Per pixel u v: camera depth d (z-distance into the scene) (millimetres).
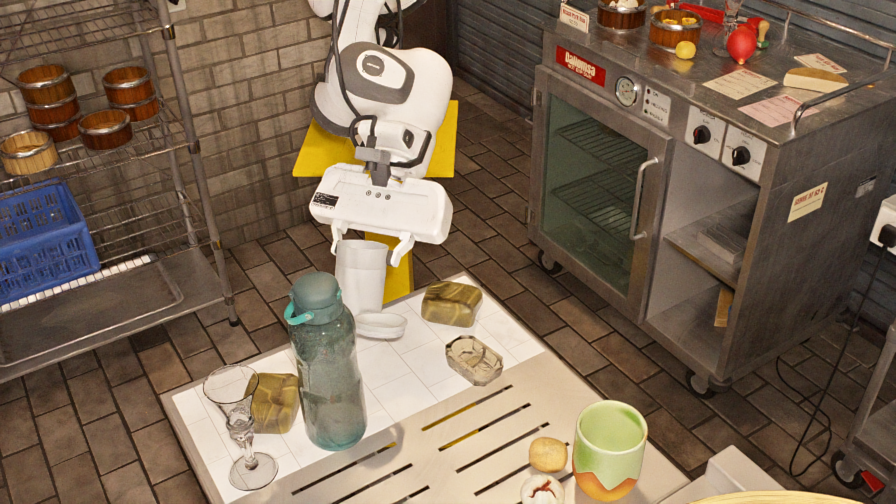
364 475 1037
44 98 2082
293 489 1020
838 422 2198
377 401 1137
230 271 2774
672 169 1995
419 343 1230
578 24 2089
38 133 2099
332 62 1147
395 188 1125
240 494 1013
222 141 2650
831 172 1864
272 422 1071
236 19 2469
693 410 2244
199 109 2551
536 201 2510
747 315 1992
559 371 1181
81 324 2380
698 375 2230
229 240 2857
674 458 2115
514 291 2670
